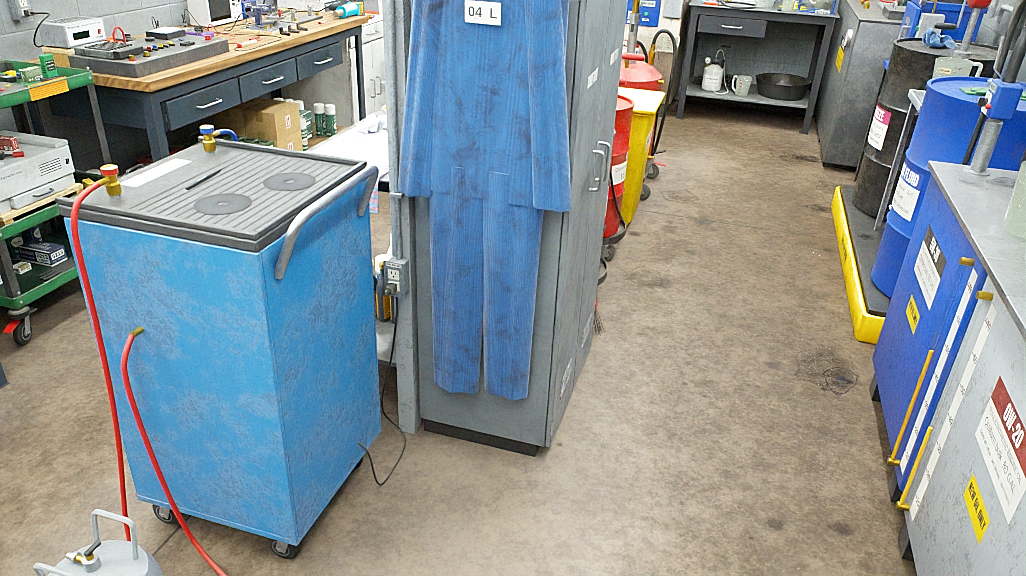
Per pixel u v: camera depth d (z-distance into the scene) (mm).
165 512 2135
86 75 2966
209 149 1976
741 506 2333
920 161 3027
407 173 2053
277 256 1627
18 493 2256
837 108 4997
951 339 2057
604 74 2194
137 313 1742
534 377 2334
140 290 1705
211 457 1898
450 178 2023
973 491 1725
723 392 2859
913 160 3069
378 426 2348
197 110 3378
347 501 2283
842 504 2359
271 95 5056
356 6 4649
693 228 4227
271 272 1616
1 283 3010
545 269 2151
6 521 2159
